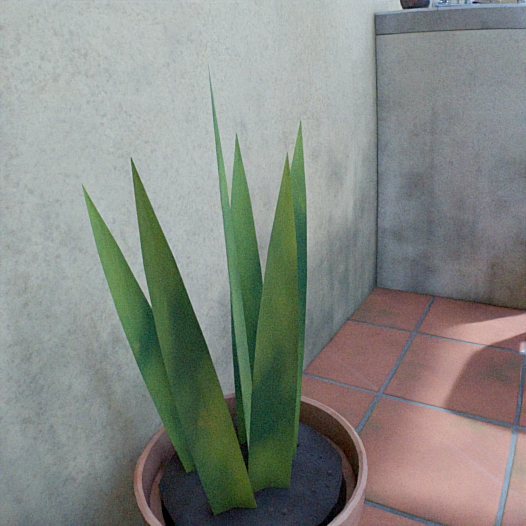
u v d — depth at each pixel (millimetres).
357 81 1191
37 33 435
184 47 627
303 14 901
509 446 818
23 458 485
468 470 777
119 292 478
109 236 462
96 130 523
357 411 966
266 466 495
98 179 537
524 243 1246
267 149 853
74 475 553
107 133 538
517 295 1305
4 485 464
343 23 1073
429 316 1329
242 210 524
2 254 443
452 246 1364
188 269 705
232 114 747
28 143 450
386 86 1302
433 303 1404
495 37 1102
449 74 1199
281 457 486
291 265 371
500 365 1066
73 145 499
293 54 888
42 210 477
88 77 501
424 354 1147
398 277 1493
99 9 495
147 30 564
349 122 1176
